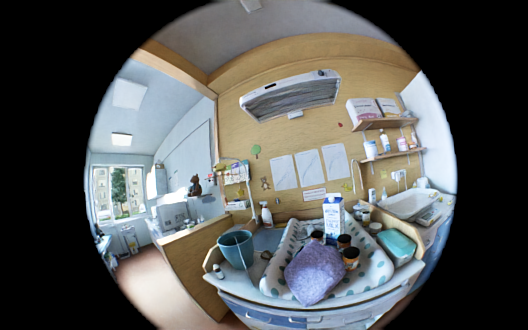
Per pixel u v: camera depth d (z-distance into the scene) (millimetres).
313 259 301
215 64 819
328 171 832
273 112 604
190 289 410
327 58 685
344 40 355
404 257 115
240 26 357
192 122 1433
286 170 949
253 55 716
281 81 405
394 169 595
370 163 691
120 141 825
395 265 131
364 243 310
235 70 854
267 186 1013
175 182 1651
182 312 327
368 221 465
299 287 238
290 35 540
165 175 1802
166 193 1768
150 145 1819
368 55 409
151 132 1432
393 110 429
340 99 740
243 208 941
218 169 622
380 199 662
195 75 749
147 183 1960
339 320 140
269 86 425
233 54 749
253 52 715
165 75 567
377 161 667
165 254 386
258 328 291
